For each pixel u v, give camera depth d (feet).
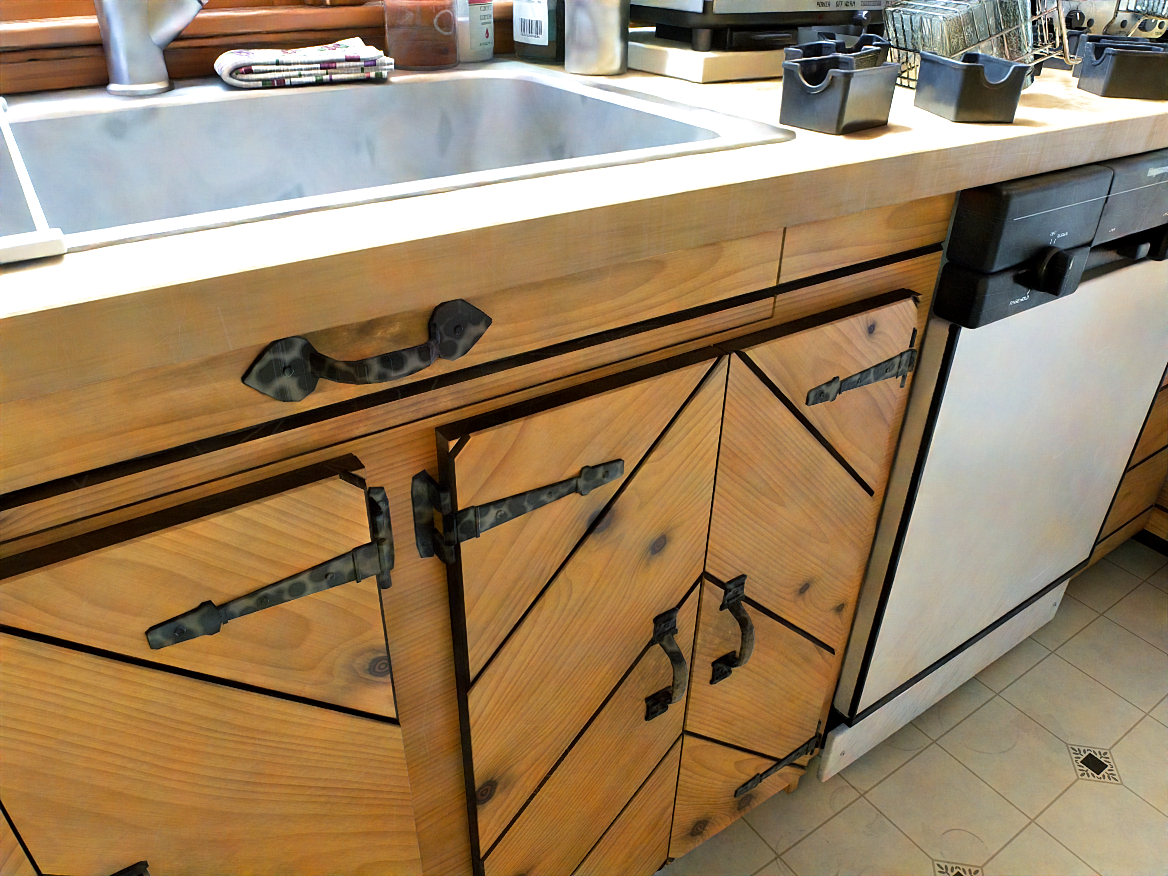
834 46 2.765
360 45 3.012
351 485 1.630
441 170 3.180
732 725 2.987
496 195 1.701
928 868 3.620
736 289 2.110
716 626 2.624
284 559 1.616
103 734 1.554
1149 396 3.952
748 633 2.571
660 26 3.249
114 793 1.625
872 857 3.665
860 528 2.880
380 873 2.217
